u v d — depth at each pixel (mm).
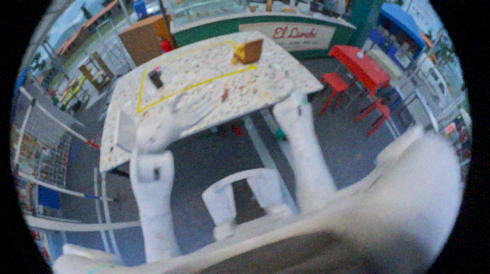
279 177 1213
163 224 224
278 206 301
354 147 1306
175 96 351
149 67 808
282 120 384
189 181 1213
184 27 956
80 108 1928
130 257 764
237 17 1060
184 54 838
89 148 1381
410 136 70
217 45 868
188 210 1088
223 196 810
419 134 59
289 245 71
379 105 1057
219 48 843
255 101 603
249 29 1261
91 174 1183
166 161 265
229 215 755
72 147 1382
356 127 1430
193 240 957
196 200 1132
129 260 740
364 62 1018
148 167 231
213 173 1248
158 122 277
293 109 361
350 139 1356
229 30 1200
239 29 1224
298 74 695
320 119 1489
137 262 752
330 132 1407
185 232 989
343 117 1502
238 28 1211
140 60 1695
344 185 1122
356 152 1275
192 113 403
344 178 1156
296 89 399
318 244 63
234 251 98
